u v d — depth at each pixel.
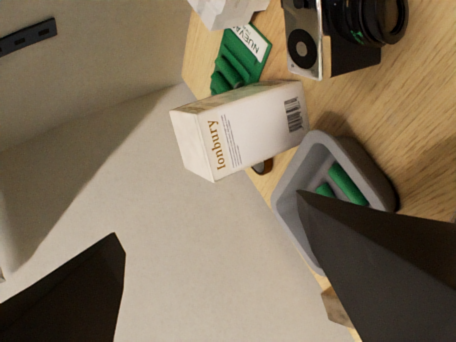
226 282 0.433
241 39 0.363
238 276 0.440
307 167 0.318
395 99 0.230
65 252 0.406
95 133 0.501
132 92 0.533
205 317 0.405
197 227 0.463
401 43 0.203
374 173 0.262
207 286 0.426
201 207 0.478
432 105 0.202
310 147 0.283
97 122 0.511
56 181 0.450
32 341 0.056
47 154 0.467
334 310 0.361
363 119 0.268
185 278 0.425
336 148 0.255
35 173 0.448
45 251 0.399
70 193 0.447
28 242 0.398
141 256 0.427
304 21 0.190
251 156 0.305
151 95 0.557
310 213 0.090
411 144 0.232
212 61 0.449
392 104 0.234
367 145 0.275
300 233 0.364
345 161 0.251
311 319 0.427
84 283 0.082
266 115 0.303
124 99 0.536
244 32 0.353
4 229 0.397
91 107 0.505
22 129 0.445
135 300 0.397
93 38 0.393
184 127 0.301
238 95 0.305
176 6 0.425
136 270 0.417
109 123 0.515
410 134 0.230
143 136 0.515
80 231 0.425
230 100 0.292
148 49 0.470
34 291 0.068
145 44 0.458
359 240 0.063
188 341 0.385
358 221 0.067
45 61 0.375
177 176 0.494
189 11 0.446
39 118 0.452
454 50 0.167
